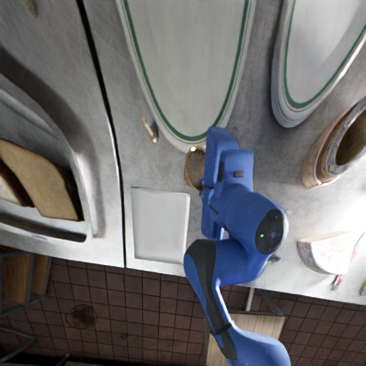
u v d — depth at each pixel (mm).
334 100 603
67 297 1836
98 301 1859
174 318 1955
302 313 1929
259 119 599
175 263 789
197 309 1903
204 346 2140
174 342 2110
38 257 1589
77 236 735
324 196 684
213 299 404
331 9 535
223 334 410
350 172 662
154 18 524
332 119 614
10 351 2168
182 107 552
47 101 610
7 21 585
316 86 556
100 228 732
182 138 564
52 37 580
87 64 582
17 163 617
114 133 634
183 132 562
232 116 595
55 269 1700
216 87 541
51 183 626
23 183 634
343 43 546
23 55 594
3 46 596
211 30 525
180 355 2205
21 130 635
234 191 391
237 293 1818
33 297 1837
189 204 693
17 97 568
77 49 579
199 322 1979
